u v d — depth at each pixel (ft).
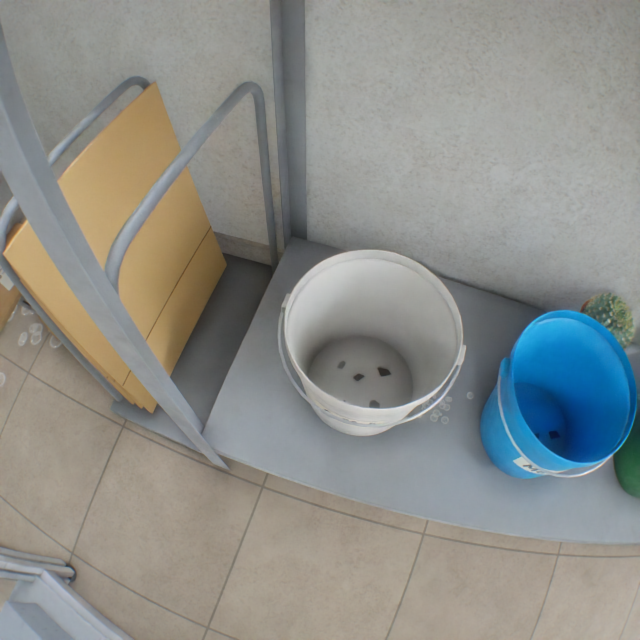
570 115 1.518
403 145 2.036
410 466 2.057
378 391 2.258
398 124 1.943
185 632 1.908
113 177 1.873
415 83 1.724
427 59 1.600
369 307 2.240
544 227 2.098
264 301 2.550
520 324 2.477
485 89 1.613
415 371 2.252
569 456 1.904
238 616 1.996
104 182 1.823
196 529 2.277
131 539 2.208
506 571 2.098
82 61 2.061
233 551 2.218
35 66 2.134
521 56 1.403
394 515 2.341
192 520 2.305
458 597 2.038
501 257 2.405
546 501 1.911
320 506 2.376
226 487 2.424
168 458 2.502
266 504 2.378
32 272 1.517
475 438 2.122
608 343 1.765
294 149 2.219
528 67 1.431
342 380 2.291
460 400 2.236
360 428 1.950
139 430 2.588
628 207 1.730
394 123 1.946
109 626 1.557
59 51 2.004
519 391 2.242
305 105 1.965
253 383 2.288
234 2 1.599
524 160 1.828
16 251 1.407
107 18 1.762
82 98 2.339
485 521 1.885
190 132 2.392
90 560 2.095
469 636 1.880
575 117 1.513
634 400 1.558
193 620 1.959
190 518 2.311
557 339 1.948
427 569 2.152
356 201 2.463
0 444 2.437
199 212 2.678
